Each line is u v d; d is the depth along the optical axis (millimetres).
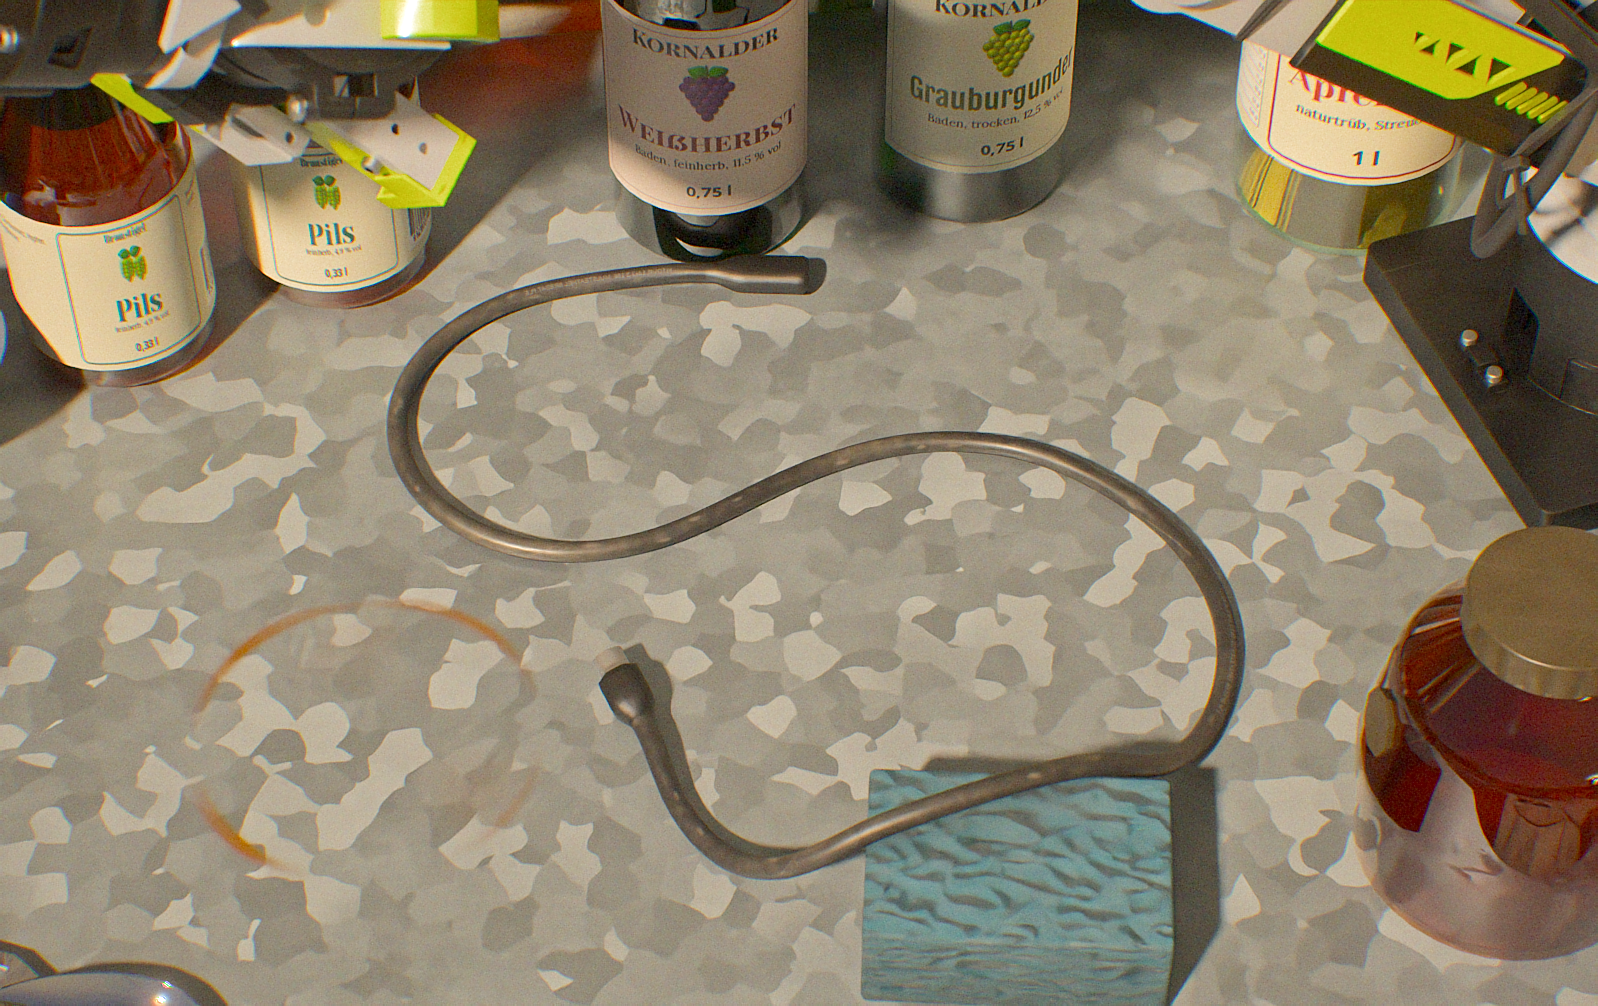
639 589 1191
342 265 1257
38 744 1147
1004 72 1251
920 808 1070
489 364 1262
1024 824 1080
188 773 1139
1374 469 1228
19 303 1240
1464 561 1199
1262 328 1274
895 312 1279
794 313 1279
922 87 1262
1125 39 1380
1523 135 1086
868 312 1279
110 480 1224
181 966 1089
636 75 1232
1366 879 1111
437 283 1289
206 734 1149
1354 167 1259
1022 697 1160
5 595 1189
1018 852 1073
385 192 993
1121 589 1191
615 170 1283
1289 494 1220
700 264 1280
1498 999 1081
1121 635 1178
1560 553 1037
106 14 800
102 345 1230
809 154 1336
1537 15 1028
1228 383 1256
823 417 1244
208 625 1180
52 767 1140
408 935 1096
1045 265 1296
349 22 840
